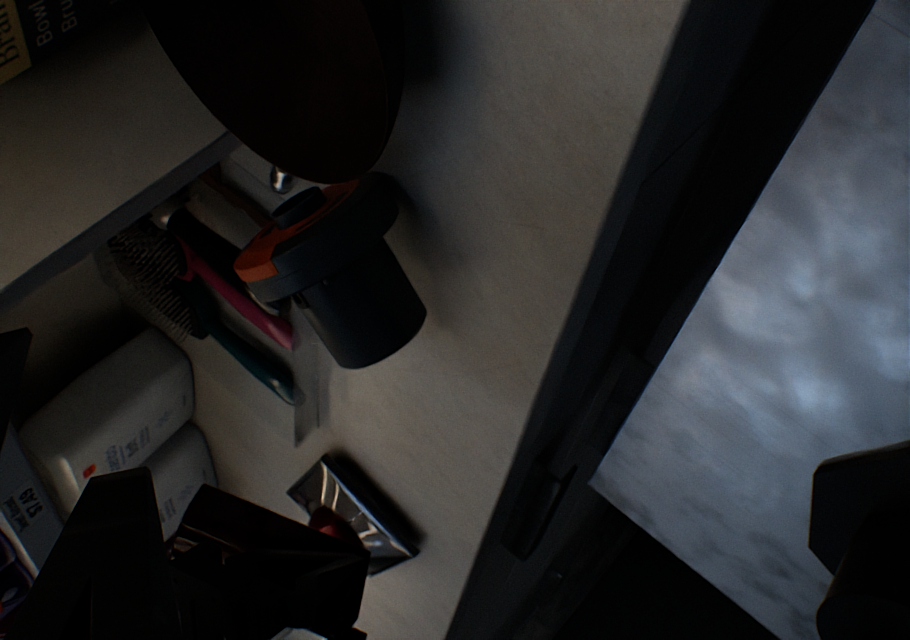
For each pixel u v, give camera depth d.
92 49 0.597
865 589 0.629
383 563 0.921
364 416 0.815
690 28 0.396
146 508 0.162
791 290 0.626
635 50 0.404
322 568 0.535
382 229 0.546
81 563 0.159
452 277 0.599
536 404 0.631
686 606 2.120
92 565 0.158
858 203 0.554
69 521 0.165
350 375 0.783
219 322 0.872
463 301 0.607
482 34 0.456
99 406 0.964
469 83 0.482
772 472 0.749
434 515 0.847
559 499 0.997
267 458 1.053
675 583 2.167
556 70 0.439
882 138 0.520
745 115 0.739
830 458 0.698
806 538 0.772
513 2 0.431
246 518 0.587
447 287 0.609
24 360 0.141
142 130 0.568
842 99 0.522
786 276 0.622
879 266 0.571
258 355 0.854
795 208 0.585
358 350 0.569
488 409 0.670
